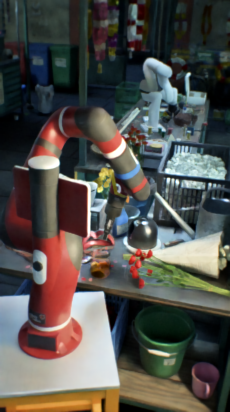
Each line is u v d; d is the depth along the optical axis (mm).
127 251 1908
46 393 1214
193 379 1926
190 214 2135
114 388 1241
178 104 4778
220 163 2337
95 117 1352
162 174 2046
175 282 1633
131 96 6400
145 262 1834
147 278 1730
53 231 1195
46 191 1133
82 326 1450
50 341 1313
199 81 8098
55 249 1221
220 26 8149
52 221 1180
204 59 6313
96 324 1461
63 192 1163
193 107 3621
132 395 1940
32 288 1299
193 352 2189
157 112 3744
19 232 1317
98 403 1842
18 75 6820
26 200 1242
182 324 2098
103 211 2027
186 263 1707
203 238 1731
